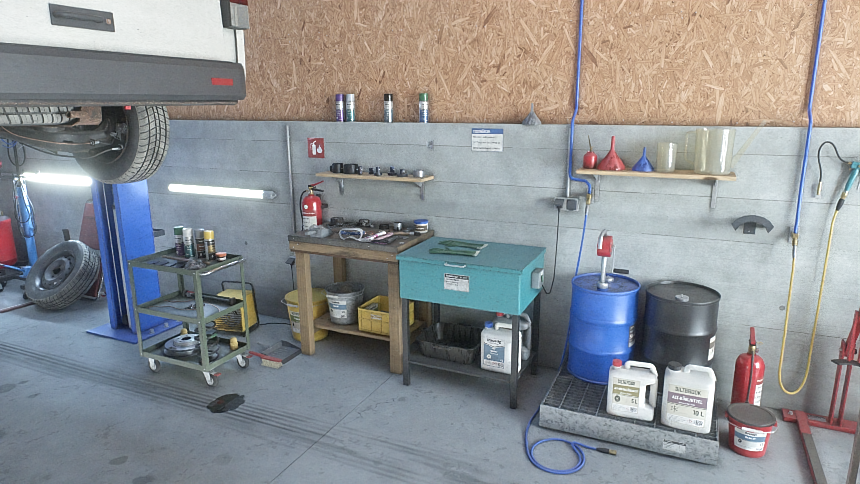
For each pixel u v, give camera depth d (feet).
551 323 12.789
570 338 11.644
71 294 16.522
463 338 12.954
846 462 9.571
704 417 9.460
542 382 12.345
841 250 10.214
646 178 11.316
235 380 12.493
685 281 11.422
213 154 15.841
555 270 12.487
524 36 12.017
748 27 10.355
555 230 12.297
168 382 12.416
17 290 18.591
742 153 10.534
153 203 17.234
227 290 15.309
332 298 13.512
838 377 10.289
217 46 8.802
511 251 11.806
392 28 13.202
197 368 12.046
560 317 12.671
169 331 15.194
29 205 18.026
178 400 11.662
